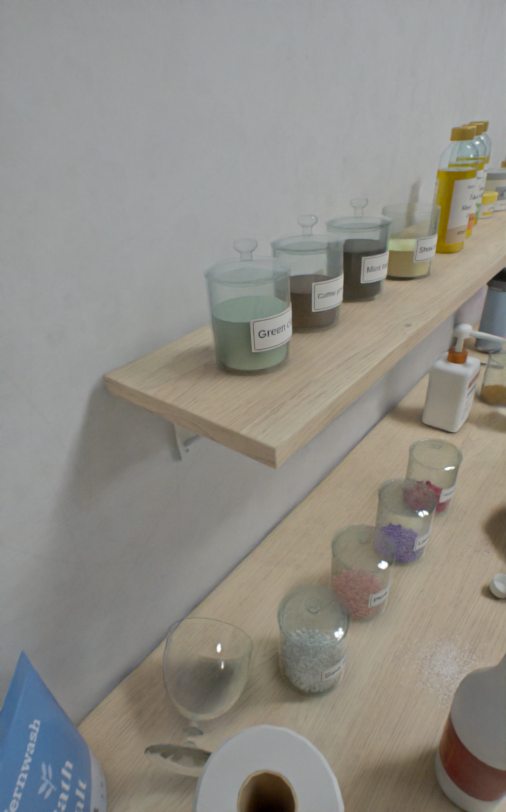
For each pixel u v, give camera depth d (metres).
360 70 0.665
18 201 0.370
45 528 0.492
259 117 0.543
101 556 0.571
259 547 0.856
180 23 0.428
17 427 0.432
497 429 1.100
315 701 0.622
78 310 0.442
